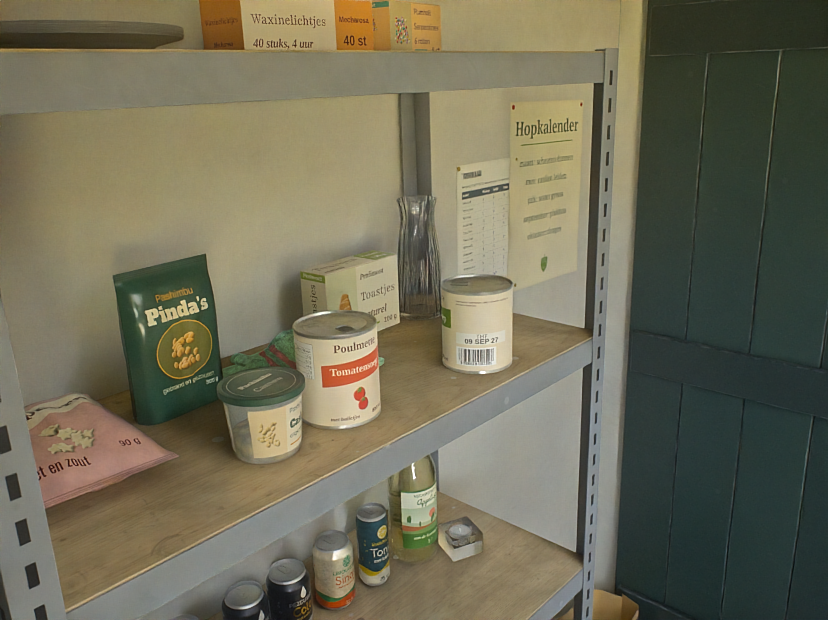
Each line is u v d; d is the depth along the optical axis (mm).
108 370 1021
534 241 1737
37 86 510
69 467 743
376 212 1345
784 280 1700
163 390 911
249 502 741
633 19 1826
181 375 929
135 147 993
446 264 1519
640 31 1821
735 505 1913
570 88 1740
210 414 941
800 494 1793
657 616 2139
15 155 886
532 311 1791
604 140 1082
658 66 1778
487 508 1800
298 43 853
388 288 1234
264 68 640
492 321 1020
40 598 574
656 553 2111
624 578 2209
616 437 2150
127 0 951
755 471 1855
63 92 523
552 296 1847
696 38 1687
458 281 1067
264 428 795
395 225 1388
